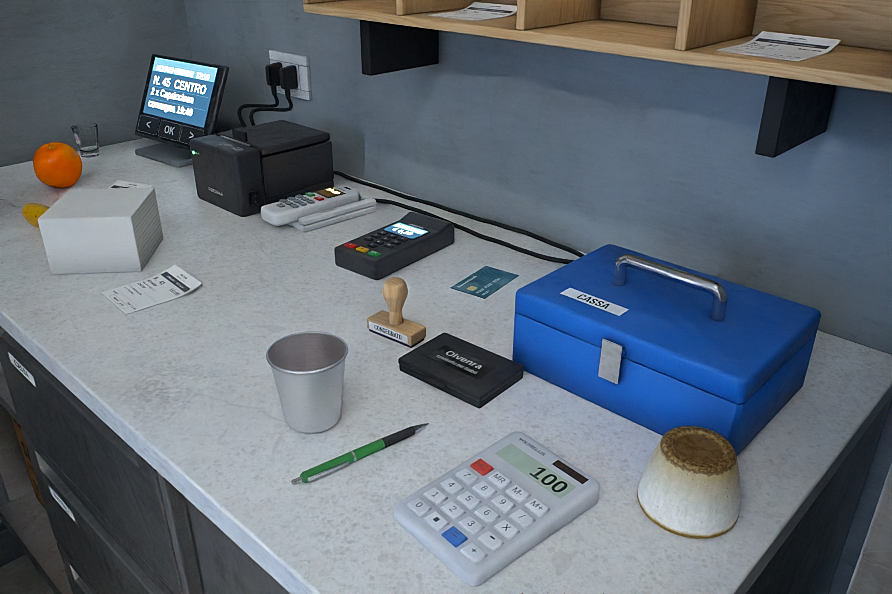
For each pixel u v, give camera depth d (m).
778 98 0.701
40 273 1.023
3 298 0.956
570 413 0.743
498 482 0.623
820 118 0.785
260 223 1.192
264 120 1.570
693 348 0.677
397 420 0.731
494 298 0.964
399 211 1.243
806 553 0.759
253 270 1.035
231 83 1.610
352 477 0.656
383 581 0.554
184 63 1.477
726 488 0.584
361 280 1.009
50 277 1.012
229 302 0.950
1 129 1.451
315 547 0.583
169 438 0.703
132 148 1.568
